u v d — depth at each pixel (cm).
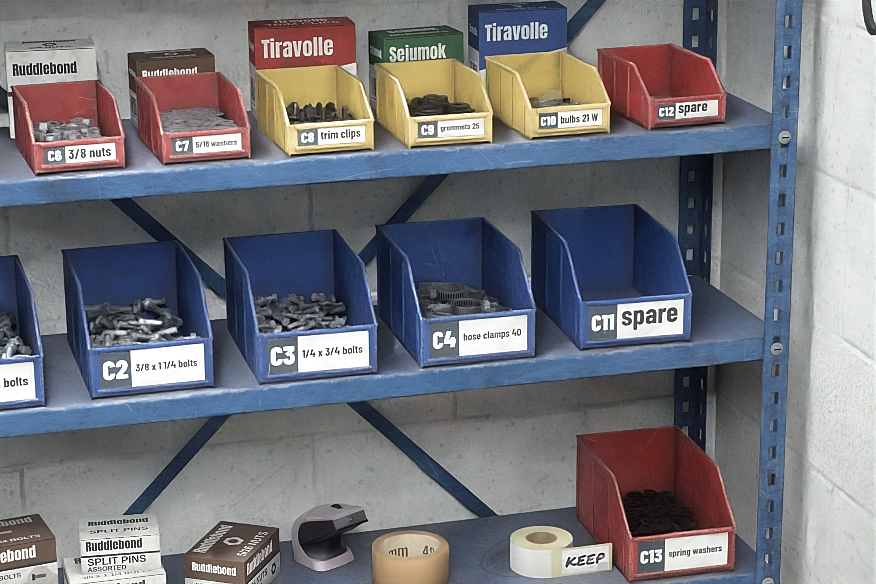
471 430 313.8
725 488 297.5
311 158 263.0
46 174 256.1
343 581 294.2
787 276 284.4
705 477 303.5
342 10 291.5
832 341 284.5
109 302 283.6
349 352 271.5
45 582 277.4
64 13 281.6
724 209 314.9
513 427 315.5
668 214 312.9
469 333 275.5
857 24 269.5
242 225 295.9
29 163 259.1
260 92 274.9
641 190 310.7
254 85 282.5
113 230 291.2
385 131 276.4
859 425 279.1
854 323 277.7
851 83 272.8
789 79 279.6
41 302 291.2
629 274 305.4
